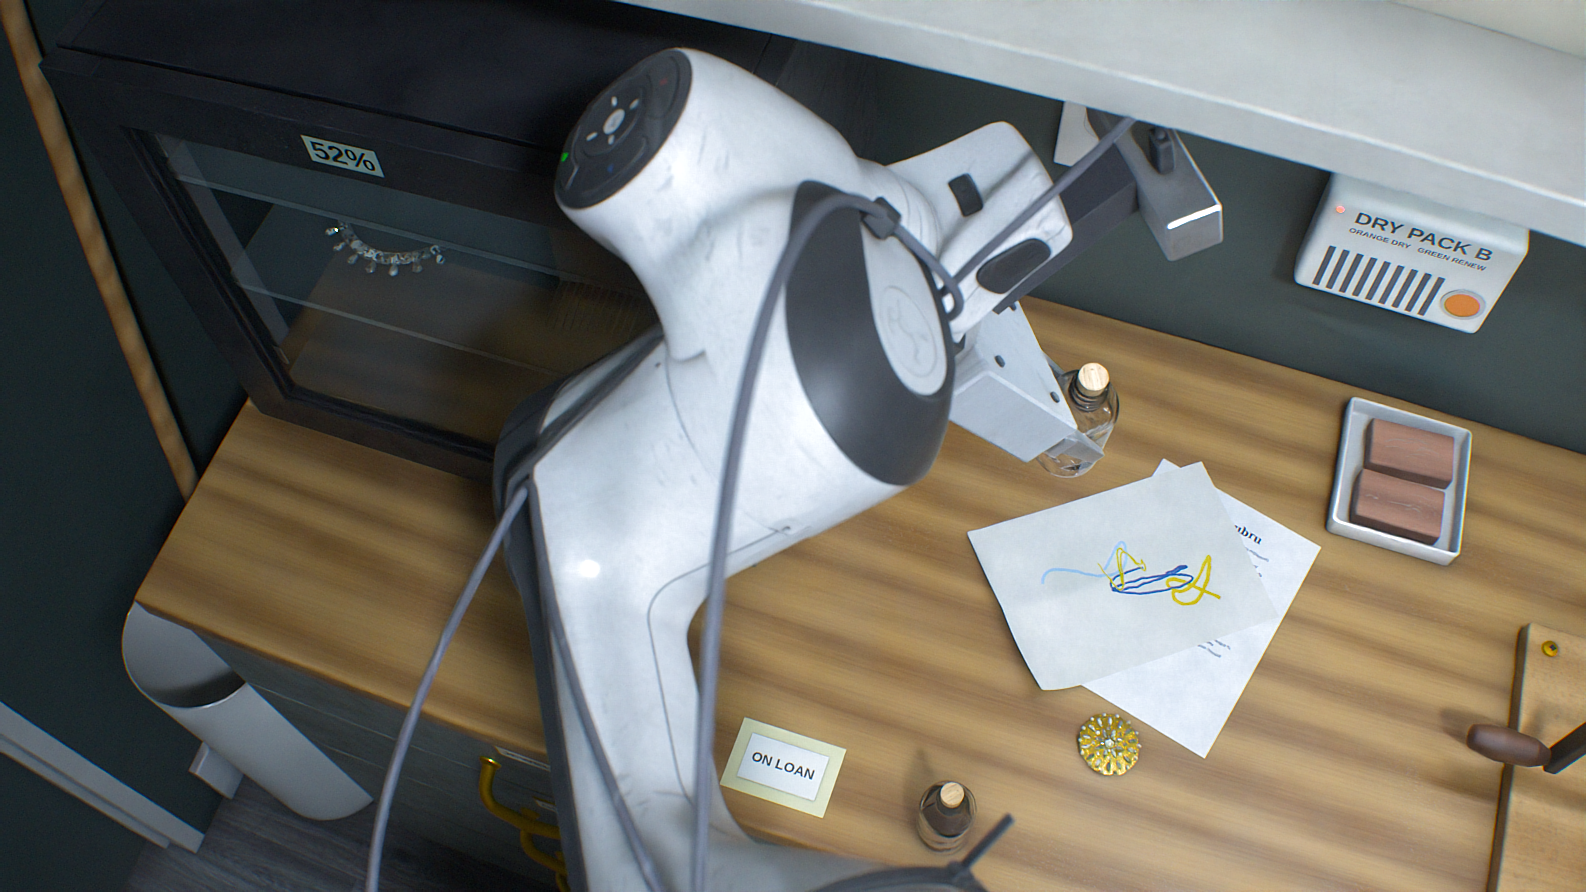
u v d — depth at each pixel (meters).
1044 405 0.639
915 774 1.007
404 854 1.873
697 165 0.460
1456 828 0.973
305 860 1.868
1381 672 1.035
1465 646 1.043
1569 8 0.481
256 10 0.793
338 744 1.381
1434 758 1.000
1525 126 0.479
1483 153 0.472
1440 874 0.956
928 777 1.006
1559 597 1.061
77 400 1.398
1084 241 0.592
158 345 1.513
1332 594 1.069
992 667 1.046
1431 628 1.052
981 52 0.505
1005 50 0.500
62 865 1.678
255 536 1.112
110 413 1.459
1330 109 0.482
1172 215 0.548
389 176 0.767
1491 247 0.915
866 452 0.452
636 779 0.445
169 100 0.770
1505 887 0.928
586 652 0.474
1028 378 0.643
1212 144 0.986
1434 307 0.987
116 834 1.790
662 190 0.460
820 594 1.079
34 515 1.374
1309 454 1.131
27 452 1.339
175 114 0.782
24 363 1.300
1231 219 1.046
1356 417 1.144
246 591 1.087
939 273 0.491
